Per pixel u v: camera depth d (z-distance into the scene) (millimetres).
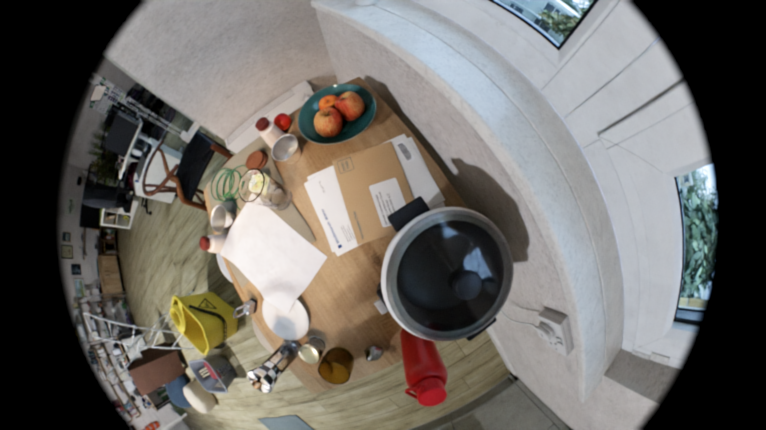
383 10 214
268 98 692
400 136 472
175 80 248
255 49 413
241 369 1052
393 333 420
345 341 418
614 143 107
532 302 405
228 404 962
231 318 1022
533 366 555
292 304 410
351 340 418
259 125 367
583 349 145
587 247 163
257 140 477
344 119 453
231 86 488
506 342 824
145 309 1059
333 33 456
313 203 454
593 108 120
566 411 274
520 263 393
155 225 1207
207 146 794
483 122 182
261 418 960
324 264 440
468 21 188
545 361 424
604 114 107
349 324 423
